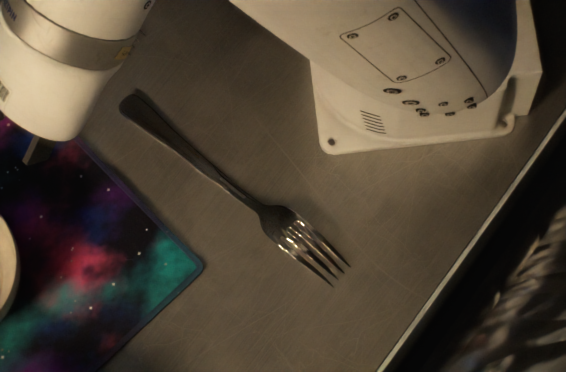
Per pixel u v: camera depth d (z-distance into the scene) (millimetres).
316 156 964
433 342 919
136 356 926
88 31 790
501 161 958
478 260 935
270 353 924
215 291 938
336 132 963
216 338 928
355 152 963
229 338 928
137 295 935
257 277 940
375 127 947
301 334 927
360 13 594
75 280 939
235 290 937
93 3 779
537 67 897
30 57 813
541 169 953
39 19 789
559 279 831
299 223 950
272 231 936
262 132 970
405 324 927
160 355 926
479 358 822
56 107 822
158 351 927
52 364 922
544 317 823
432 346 919
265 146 967
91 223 951
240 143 968
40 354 925
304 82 980
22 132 972
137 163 967
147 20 999
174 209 956
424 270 937
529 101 943
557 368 819
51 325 930
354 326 927
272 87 980
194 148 966
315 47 625
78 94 820
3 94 830
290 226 936
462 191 953
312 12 587
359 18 597
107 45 802
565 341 821
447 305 927
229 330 929
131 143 971
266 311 932
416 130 944
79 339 927
